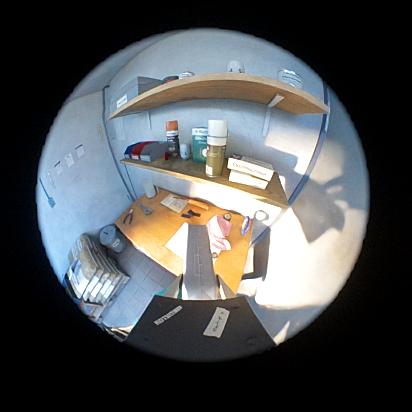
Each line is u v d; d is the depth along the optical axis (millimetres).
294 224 376
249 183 327
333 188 158
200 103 380
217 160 318
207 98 344
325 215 183
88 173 742
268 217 637
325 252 127
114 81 304
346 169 88
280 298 197
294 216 398
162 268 1061
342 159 101
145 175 979
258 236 808
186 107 416
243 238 585
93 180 838
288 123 272
